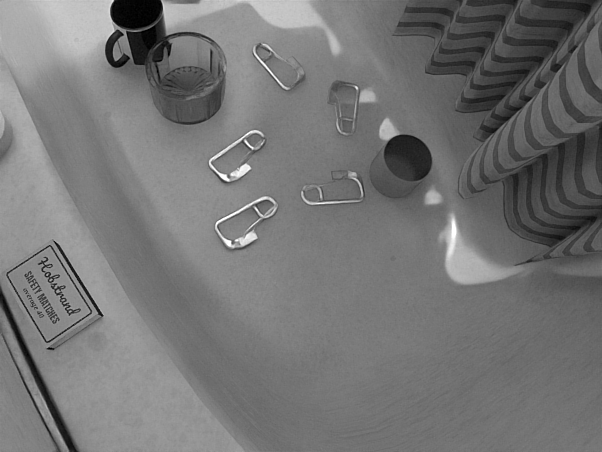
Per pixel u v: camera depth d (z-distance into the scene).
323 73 0.855
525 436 0.410
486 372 0.569
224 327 0.698
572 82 0.423
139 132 0.780
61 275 0.282
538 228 0.606
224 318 0.710
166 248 0.717
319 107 0.835
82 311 0.278
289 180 0.791
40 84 0.460
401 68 0.850
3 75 0.329
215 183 0.773
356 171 0.811
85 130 0.657
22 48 0.453
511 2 0.554
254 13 0.871
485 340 0.641
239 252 0.749
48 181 0.312
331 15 0.893
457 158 0.814
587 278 0.589
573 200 0.518
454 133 0.806
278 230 0.766
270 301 0.735
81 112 0.702
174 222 0.748
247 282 0.738
